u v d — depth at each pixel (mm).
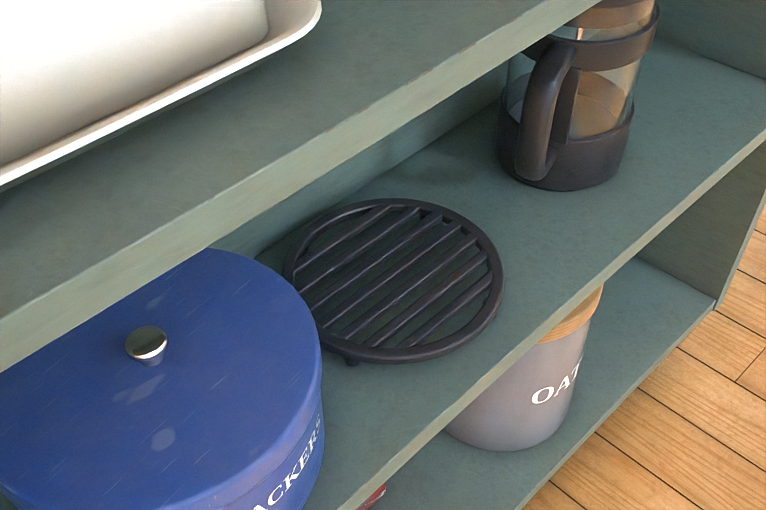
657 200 630
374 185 647
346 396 507
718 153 668
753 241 1123
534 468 765
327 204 625
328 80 305
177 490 374
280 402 405
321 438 463
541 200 632
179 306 449
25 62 250
